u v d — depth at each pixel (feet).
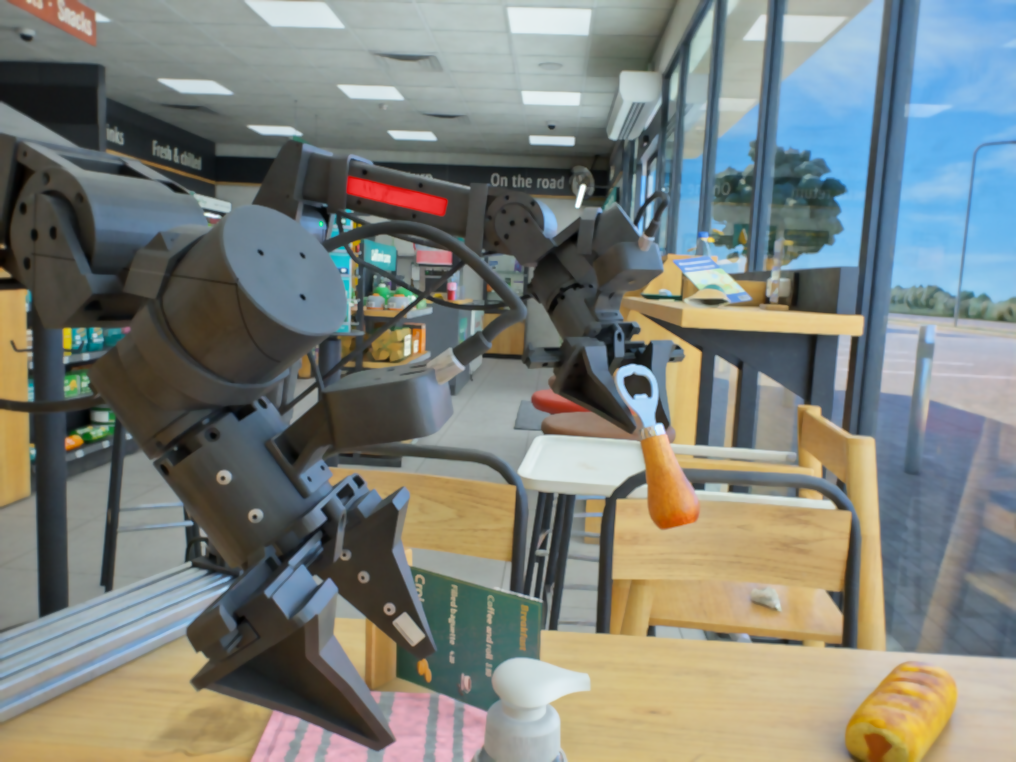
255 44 21.974
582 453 5.361
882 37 5.793
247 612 0.998
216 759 1.981
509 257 39.224
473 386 28.144
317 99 28.567
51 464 7.303
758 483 3.931
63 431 7.369
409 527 4.296
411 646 1.380
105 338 15.658
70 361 13.743
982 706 2.417
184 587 2.776
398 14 18.909
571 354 2.294
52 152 1.208
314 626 1.023
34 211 1.148
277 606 0.990
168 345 1.054
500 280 1.141
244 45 22.122
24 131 1.343
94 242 1.128
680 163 16.319
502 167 38.714
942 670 2.367
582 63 22.358
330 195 2.694
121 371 1.122
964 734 2.255
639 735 2.174
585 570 10.476
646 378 2.413
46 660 2.252
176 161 35.393
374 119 31.738
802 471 5.366
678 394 11.228
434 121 31.378
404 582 1.371
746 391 8.237
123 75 26.294
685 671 2.551
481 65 23.050
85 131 25.159
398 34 20.469
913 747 2.029
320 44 21.686
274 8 18.828
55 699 2.219
